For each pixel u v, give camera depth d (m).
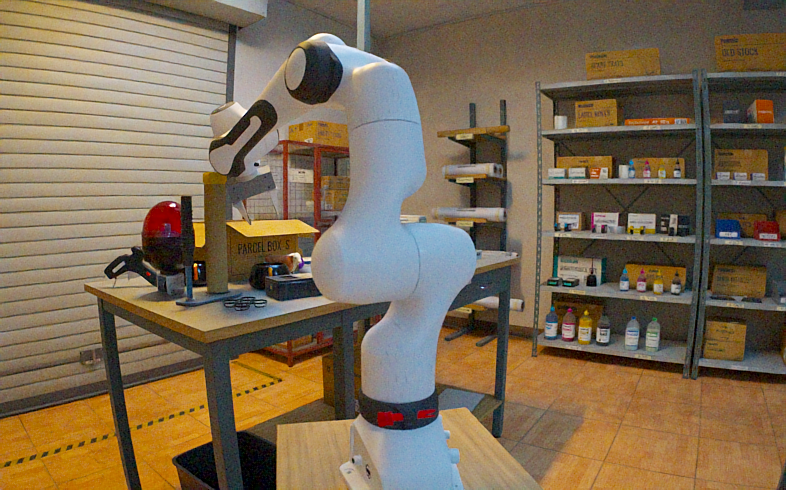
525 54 3.518
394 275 0.602
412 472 0.571
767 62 2.133
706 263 2.451
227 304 1.006
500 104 3.641
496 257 1.960
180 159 2.744
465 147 3.918
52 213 2.104
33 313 2.035
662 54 2.879
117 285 1.210
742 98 2.572
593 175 2.891
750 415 1.929
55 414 1.994
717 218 2.620
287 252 1.506
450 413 0.895
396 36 4.243
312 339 3.331
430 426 0.632
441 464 0.588
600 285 3.090
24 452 1.577
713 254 2.790
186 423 2.097
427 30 4.049
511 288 3.752
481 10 3.615
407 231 0.633
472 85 3.829
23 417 1.892
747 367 2.305
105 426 1.958
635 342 2.793
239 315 0.905
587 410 2.252
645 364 2.874
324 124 3.287
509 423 2.168
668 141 2.927
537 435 2.024
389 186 0.616
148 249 1.042
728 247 2.723
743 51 2.223
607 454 1.789
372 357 0.636
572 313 3.207
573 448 1.873
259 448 1.332
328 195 3.480
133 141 2.465
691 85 2.592
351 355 1.155
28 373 1.990
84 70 2.168
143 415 2.133
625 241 3.173
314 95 0.686
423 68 4.108
